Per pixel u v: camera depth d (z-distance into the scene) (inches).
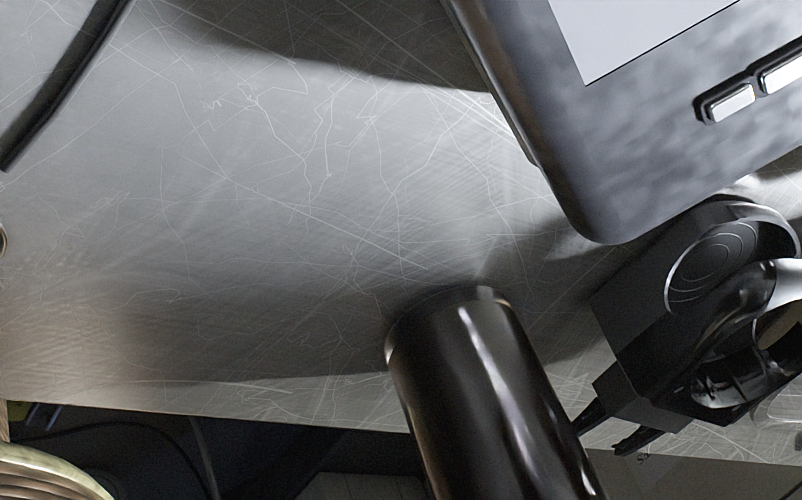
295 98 13.70
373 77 13.97
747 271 17.59
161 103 12.96
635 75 11.02
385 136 14.75
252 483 84.18
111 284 14.61
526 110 10.98
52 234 13.65
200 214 14.39
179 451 71.98
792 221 20.23
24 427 69.81
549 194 16.93
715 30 11.04
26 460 22.25
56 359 15.16
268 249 15.33
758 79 11.72
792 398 23.17
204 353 16.29
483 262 17.44
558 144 11.37
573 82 10.74
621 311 18.66
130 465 76.73
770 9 11.15
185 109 13.16
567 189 12.09
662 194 12.56
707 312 17.64
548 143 11.39
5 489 21.19
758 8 11.07
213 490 65.70
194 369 16.44
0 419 26.73
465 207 16.37
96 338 15.19
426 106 14.67
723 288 17.61
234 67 13.03
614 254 18.71
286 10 12.77
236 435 79.22
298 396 17.92
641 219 12.73
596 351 20.62
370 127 14.53
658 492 51.85
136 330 15.39
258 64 13.13
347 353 17.65
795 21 11.42
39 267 13.93
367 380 18.37
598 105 11.11
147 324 15.40
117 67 12.40
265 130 13.86
